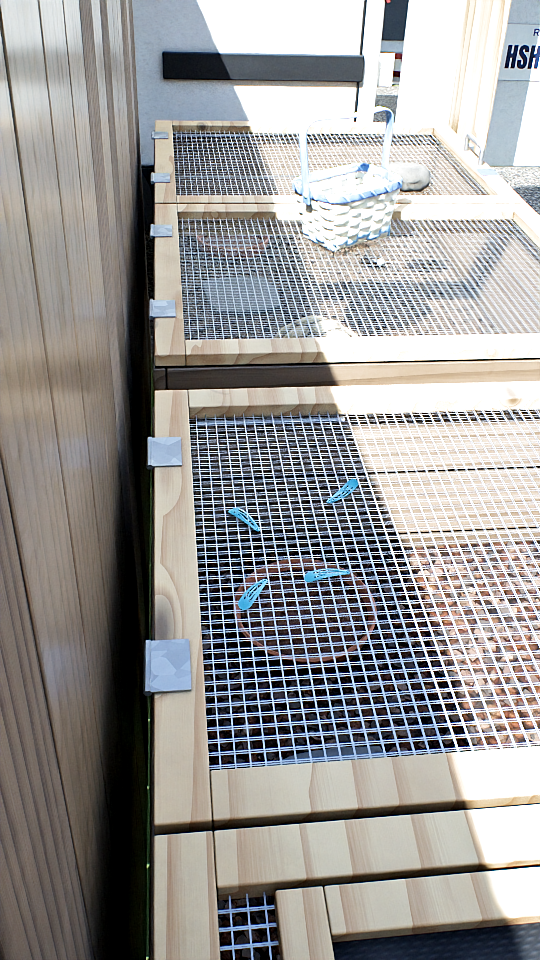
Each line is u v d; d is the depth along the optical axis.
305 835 0.652
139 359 1.802
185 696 0.753
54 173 0.559
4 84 0.396
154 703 0.747
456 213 1.801
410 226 1.837
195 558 0.898
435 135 2.324
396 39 4.154
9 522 0.370
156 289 1.429
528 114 2.648
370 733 1.072
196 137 2.213
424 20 2.464
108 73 1.137
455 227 1.754
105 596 0.815
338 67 2.450
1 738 0.338
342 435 1.224
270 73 2.439
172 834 0.649
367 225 1.600
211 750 1.040
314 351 1.276
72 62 0.694
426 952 0.592
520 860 0.643
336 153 2.145
